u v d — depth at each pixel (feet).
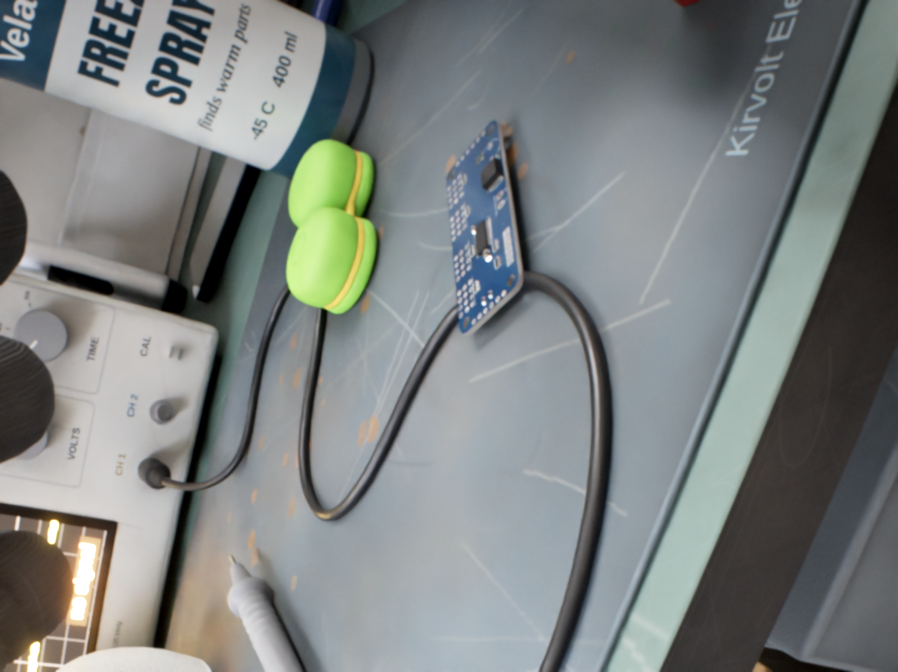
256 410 1.164
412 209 0.802
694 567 0.462
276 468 1.061
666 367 0.483
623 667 0.504
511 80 0.661
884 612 0.730
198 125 0.915
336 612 0.855
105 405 1.293
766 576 0.487
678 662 0.485
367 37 0.976
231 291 1.402
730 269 0.442
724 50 0.448
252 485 1.139
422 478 0.728
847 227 0.388
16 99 1.619
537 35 0.631
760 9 0.424
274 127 0.927
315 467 0.946
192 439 1.387
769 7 0.418
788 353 0.414
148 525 1.404
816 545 0.697
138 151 1.653
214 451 1.333
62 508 1.322
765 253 0.421
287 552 0.994
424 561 0.711
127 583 1.423
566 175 0.583
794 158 0.403
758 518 0.459
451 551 0.675
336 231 0.827
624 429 0.511
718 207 0.451
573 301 0.549
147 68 0.828
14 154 1.675
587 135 0.563
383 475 0.795
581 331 0.536
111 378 1.282
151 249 1.771
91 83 0.835
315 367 0.964
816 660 0.712
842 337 0.423
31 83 0.838
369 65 0.928
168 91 0.859
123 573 1.413
